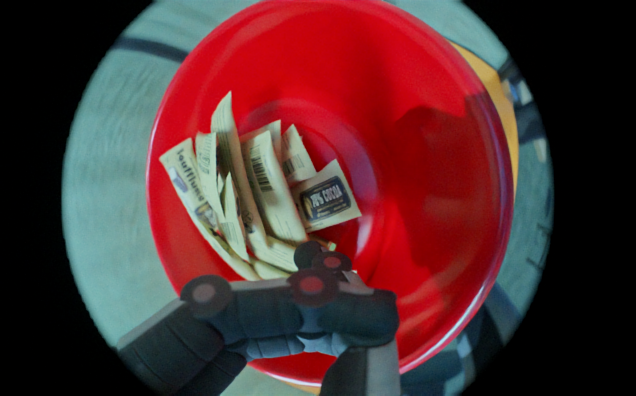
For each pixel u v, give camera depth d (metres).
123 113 0.150
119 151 0.186
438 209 0.065
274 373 0.085
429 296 0.054
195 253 0.214
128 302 0.190
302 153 0.152
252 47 0.098
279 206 0.143
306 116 0.184
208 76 0.124
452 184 0.050
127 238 0.252
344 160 0.173
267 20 0.062
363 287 0.051
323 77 0.127
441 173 0.058
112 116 0.113
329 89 0.145
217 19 0.129
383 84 0.074
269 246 0.156
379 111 0.106
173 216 0.199
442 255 0.056
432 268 0.062
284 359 0.103
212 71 0.120
